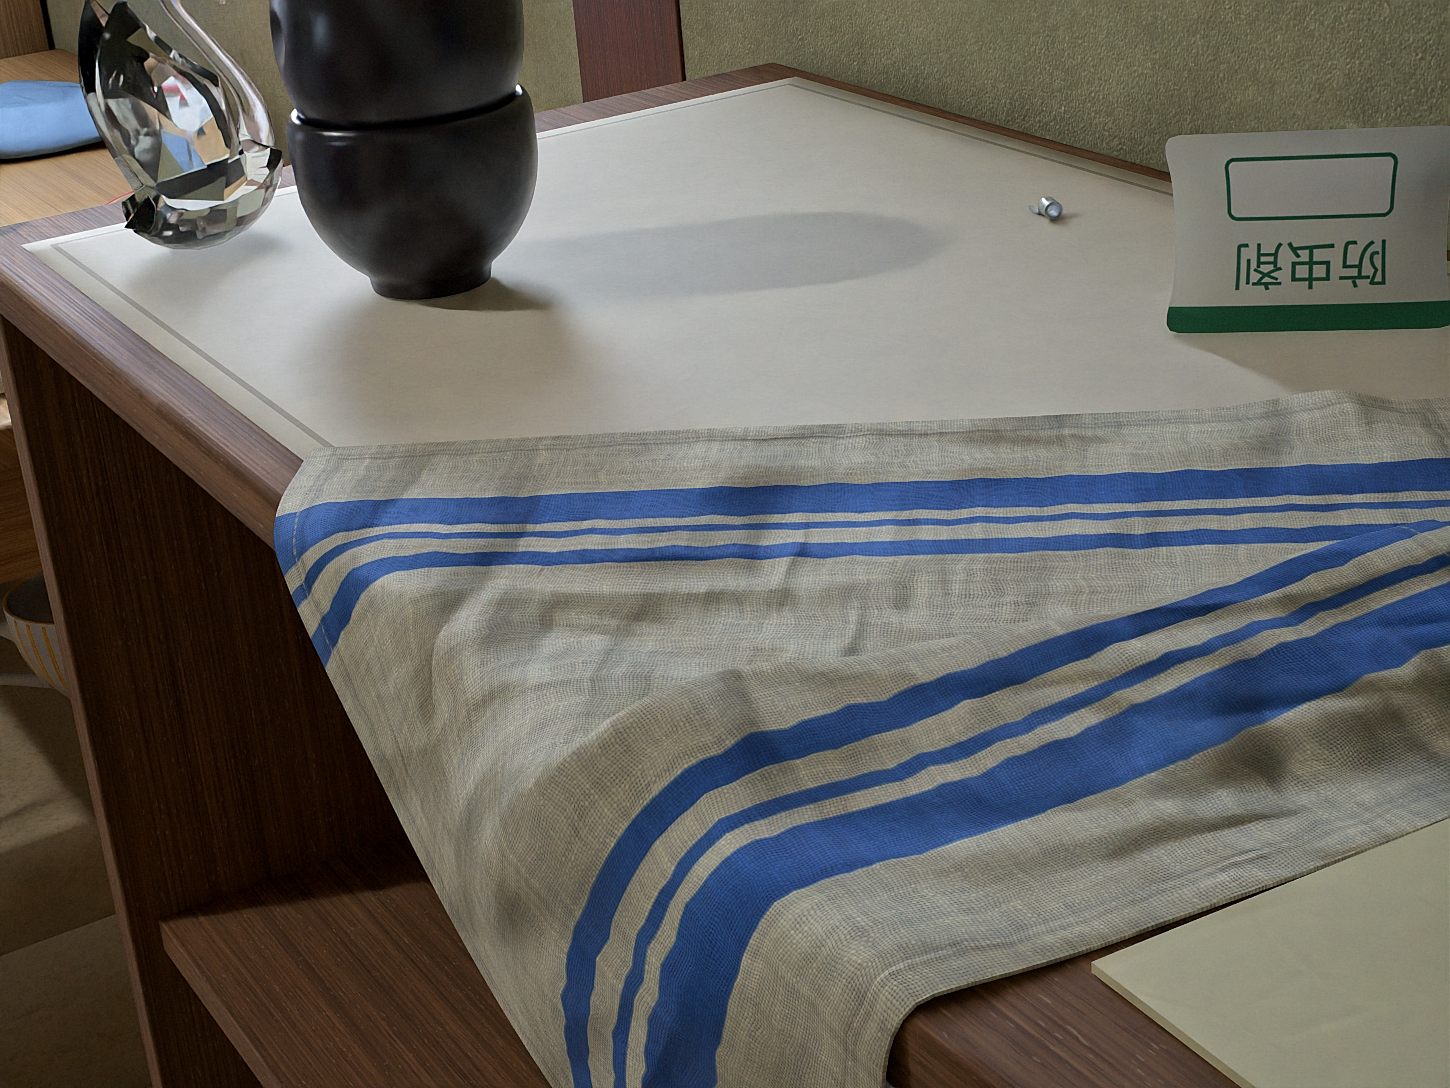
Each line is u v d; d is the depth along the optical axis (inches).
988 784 17.25
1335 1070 13.90
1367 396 23.38
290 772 38.34
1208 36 30.91
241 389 26.74
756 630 19.89
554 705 18.97
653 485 23.01
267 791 38.24
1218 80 30.98
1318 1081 13.82
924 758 17.52
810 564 21.03
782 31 39.95
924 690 18.03
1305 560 19.30
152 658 36.51
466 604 20.77
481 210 28.25
